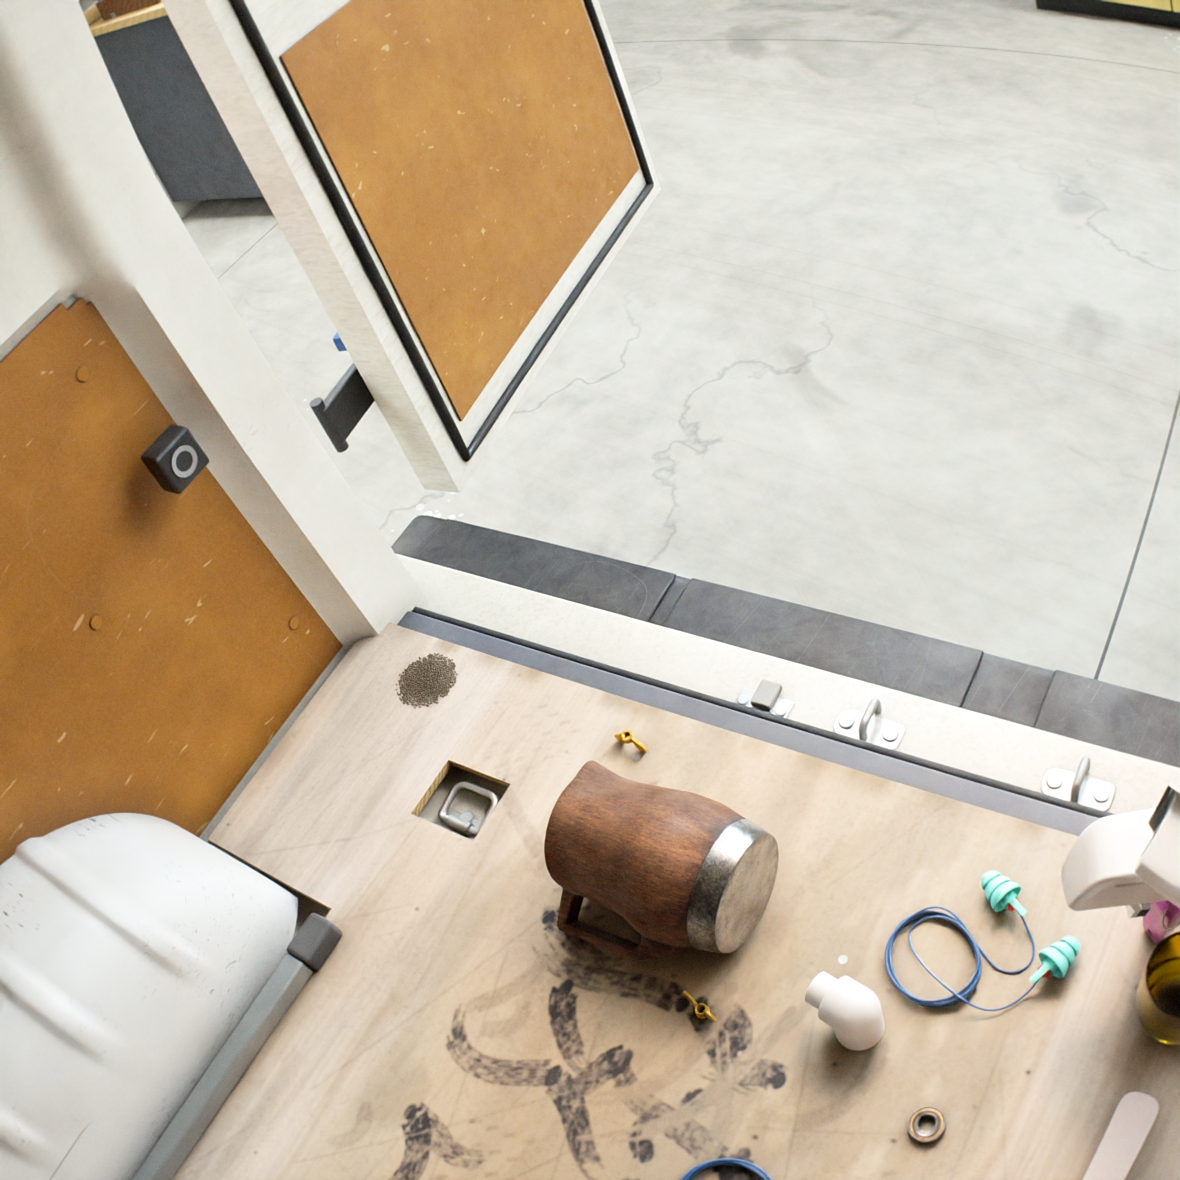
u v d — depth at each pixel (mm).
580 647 1324
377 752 1259
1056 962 857
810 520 2140
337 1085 1008
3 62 806
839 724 1147
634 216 1876
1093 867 758
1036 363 2232
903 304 2474
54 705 1081
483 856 1131
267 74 1126
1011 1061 843
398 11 1281
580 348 2711
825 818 1046
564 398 2602
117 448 1086
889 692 1160
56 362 1007
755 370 2469
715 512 2227
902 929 951
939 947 930
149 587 1151
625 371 2601
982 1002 885
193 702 1222
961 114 2964
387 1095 988
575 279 1741
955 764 1082
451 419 1502
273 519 1243
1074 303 2317
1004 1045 854
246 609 1259
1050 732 1096
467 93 1429
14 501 1003
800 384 2397
